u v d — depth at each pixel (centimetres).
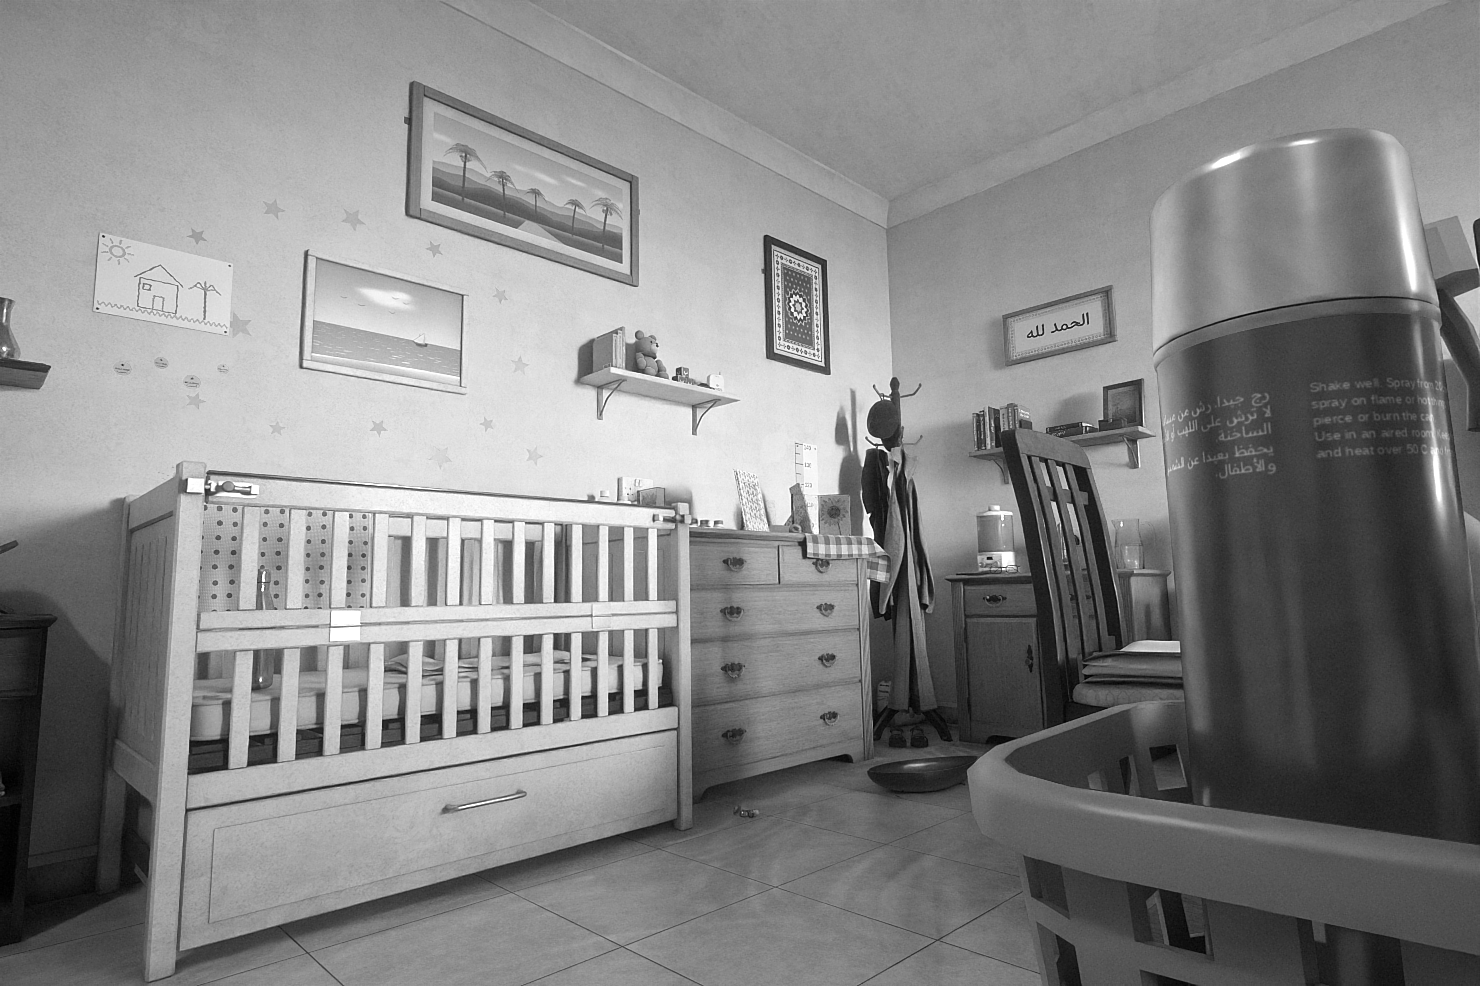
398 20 270.3
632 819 221.7
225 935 154.4
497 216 287.6
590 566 276.4
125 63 215.2
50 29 204.7
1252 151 20.3
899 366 452.1
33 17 202.6
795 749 296.5
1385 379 18.7
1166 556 346.1
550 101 310.2
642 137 341.4
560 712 212.0
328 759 169.9
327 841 168.1
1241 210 20.3
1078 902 19.2
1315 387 19.0
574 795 209.6
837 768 311.7
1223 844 16.1
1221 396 20.4
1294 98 324.6
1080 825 18.0
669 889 186.3
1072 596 330.8
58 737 192.0
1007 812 19.8
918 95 358.5
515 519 206.3
